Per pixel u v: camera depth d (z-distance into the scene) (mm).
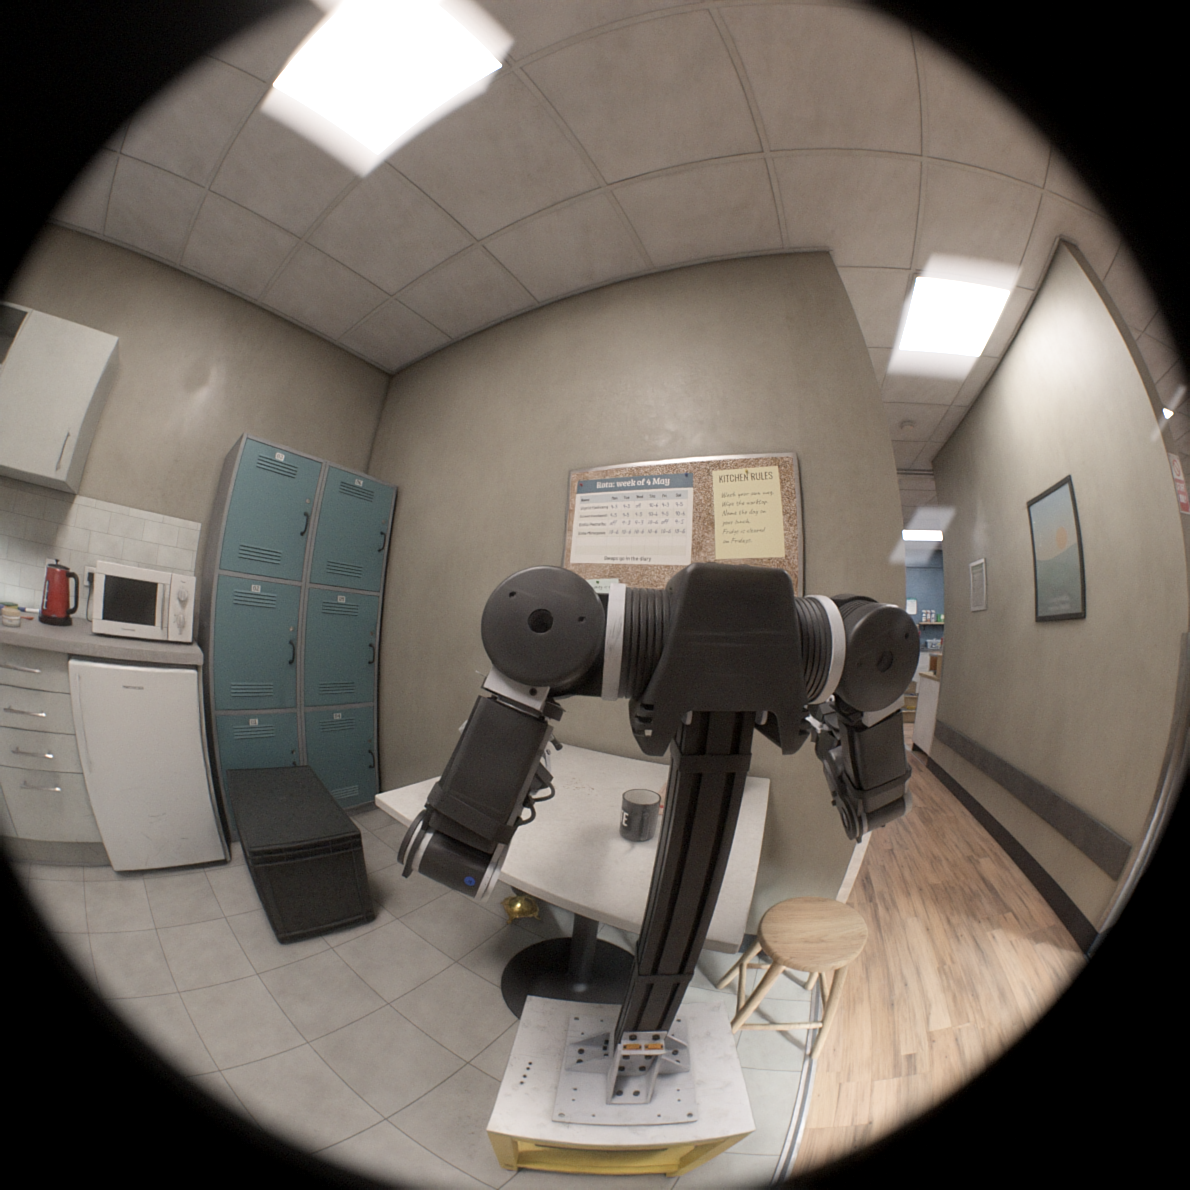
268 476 1289
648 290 1392
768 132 573
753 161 715
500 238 1227
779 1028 393
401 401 2137
